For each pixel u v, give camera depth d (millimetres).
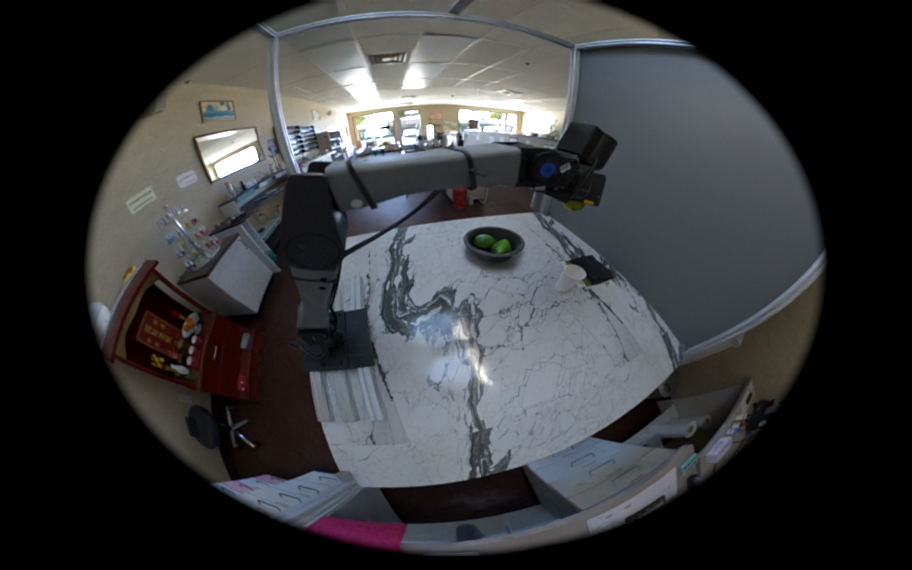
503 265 661
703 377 374
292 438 472
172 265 507
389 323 489
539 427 270
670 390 447
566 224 854
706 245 276
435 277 617
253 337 895
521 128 7394
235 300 885
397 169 136
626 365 359
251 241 1170
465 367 401
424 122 6473
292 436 485
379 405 298
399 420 291
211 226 940
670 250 403
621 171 469
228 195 1109
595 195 275
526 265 661
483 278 615
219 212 1024
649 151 328
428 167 143
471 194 2496
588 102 385
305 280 192
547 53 712
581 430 243
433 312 520
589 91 338
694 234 307
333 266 187
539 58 898
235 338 780
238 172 1168
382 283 596
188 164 447
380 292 568
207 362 445
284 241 140
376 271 635
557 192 226
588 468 215
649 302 509
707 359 400
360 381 337
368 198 148
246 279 1039
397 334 465
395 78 1930
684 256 357
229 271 865
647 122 260
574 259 658
